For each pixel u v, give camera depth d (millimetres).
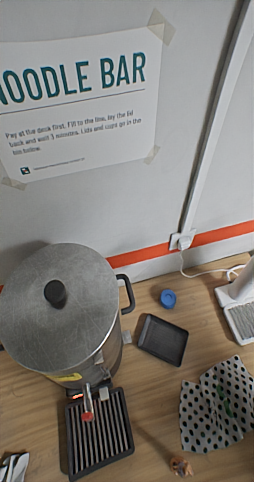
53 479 741
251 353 888
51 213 608
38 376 861
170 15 376
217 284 1016
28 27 345
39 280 544
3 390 843
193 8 379
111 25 363
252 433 783
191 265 1054
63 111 431
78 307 513
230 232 923
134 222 723
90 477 738
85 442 752
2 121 418
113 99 439
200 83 461
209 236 904
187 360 879
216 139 549
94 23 357
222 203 769
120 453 739
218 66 448
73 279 543
